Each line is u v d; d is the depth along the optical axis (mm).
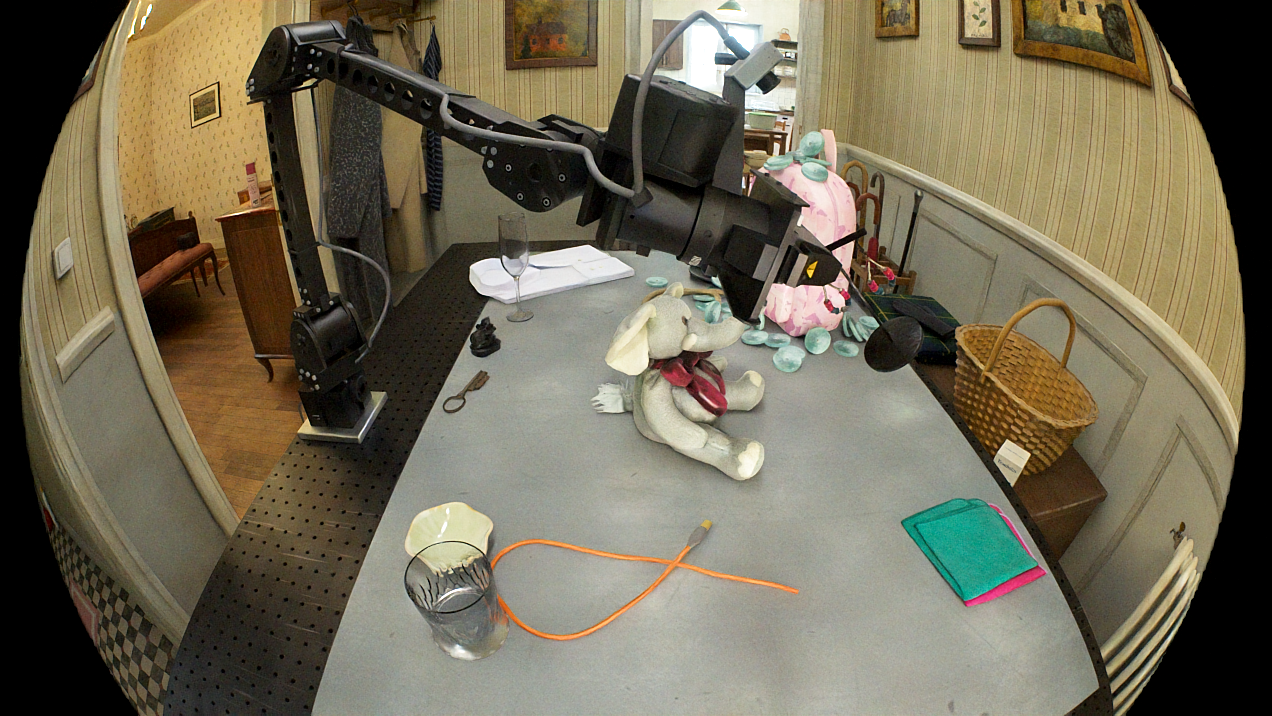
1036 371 1001
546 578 510
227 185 4017
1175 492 530
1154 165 577
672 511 600
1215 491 344
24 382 485
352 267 1754
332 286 1694
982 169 1343
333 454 660
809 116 2367
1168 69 335
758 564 527
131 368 727
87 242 533
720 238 334
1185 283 534
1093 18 593
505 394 809
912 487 617
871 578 496
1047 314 1089
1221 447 357
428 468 651
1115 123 687
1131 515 679
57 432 424
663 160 305
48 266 384
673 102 282
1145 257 677
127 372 711
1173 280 580
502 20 2128
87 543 854
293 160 523
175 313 2881
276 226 1725
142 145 3394
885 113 1984
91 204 522
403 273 2380
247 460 1634
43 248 346
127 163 3193
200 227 4219
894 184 1990
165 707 229
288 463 633
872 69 2034
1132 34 441
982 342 1089
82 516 489
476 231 2701
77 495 468
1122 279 773
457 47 2187
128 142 3100
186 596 800
